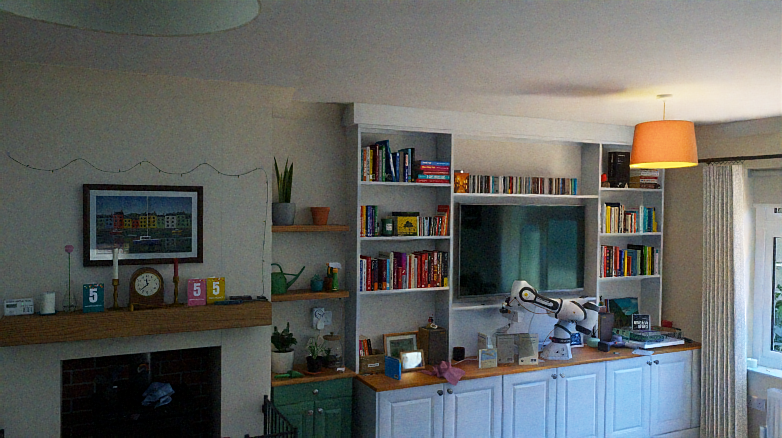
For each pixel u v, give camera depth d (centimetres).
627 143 488.6
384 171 399.3
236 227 337.1
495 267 447.6
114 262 304.0
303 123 393.5
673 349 471.7
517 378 410.6
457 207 445.1
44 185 297.0
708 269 475.8
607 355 449.7
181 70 297.4
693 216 501.2
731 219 458.9
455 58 266.2
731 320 461.7
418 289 411.4
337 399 373.1
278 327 390.6
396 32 226.4
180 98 321.5
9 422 294.0
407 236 406.7
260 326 344.6
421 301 434.7
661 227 507.9
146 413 315.3
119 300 312.9
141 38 239.4
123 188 309.3
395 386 369.3
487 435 401.6
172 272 323.4
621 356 448.5
